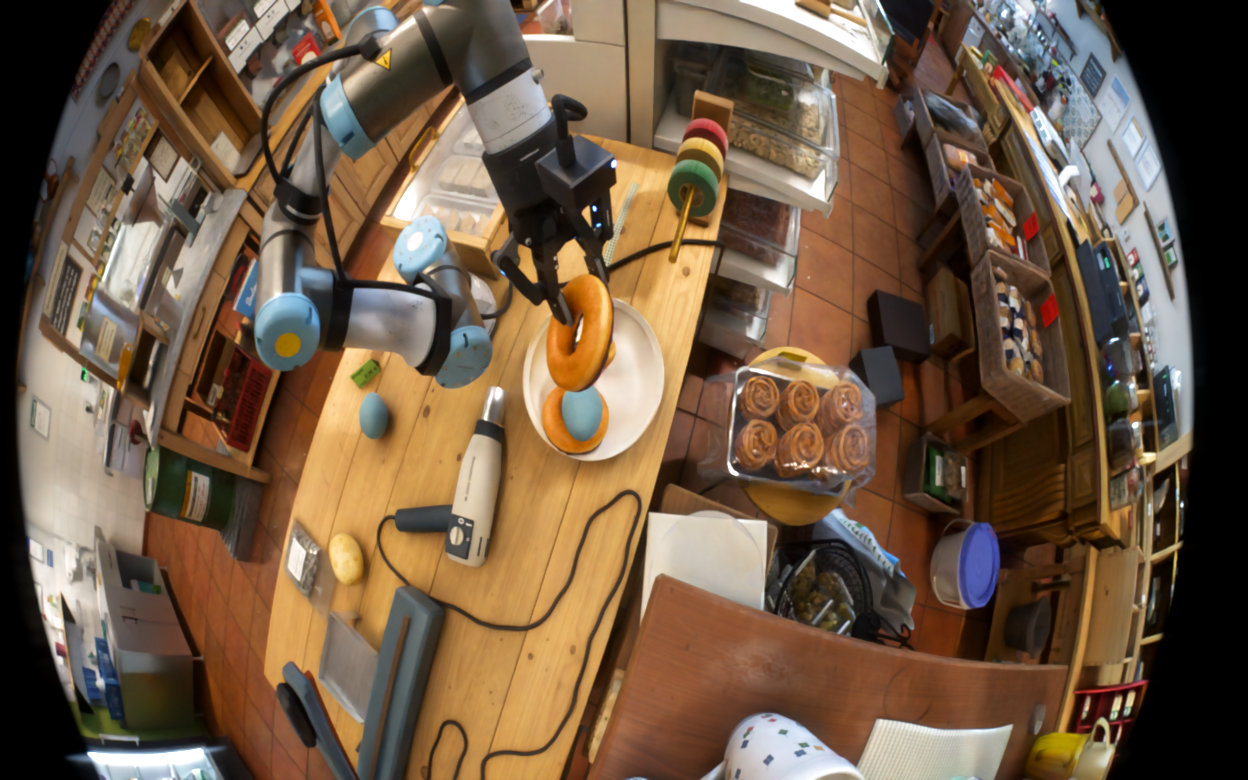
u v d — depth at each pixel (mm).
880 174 1733
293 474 1495
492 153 267
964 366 1370
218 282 968
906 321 1359
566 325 407
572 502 571
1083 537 417
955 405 1325
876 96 1975
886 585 779
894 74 1907
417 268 467
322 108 175
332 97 174
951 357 1351
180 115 520
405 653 465
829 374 867
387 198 1927
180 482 945
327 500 598
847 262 1570
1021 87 1107
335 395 657
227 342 1330
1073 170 487
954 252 1456
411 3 1411
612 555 545
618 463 582
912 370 1397
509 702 491
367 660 467
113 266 813
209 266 880
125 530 1122
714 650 255
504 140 255
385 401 643
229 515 1303
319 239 1499
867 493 1281
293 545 547
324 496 600
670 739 237
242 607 1300
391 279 720
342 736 467
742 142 750
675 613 265
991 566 891
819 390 824
